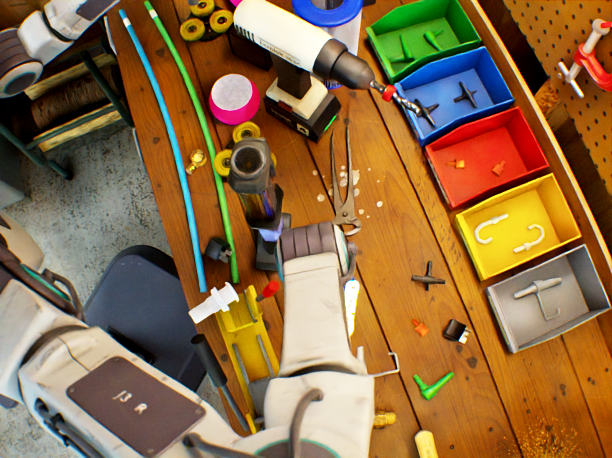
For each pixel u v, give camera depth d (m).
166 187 0.899
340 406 0.331
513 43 0.960
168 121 0.916
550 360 0.811
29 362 0.361
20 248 0.581
